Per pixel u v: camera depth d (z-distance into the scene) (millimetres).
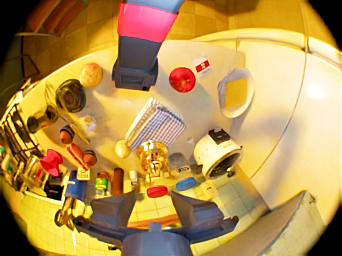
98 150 368
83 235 210
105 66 227
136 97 310
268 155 327
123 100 301
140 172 520
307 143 145
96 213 63
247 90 340
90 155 325
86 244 172
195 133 472
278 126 270
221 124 495
